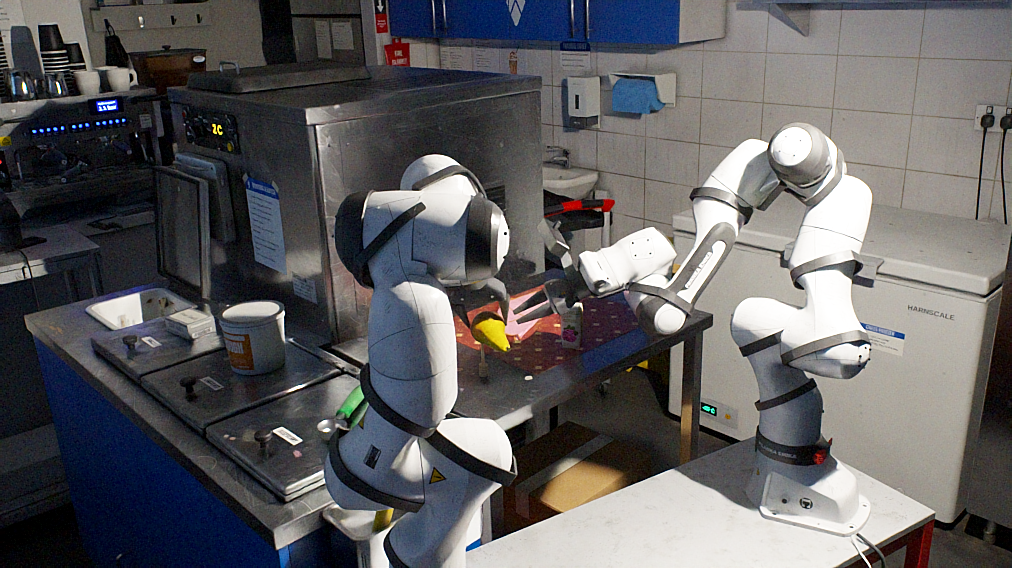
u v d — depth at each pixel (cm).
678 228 308.5
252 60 614.6
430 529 115.4
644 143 395.1
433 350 100.3
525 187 238.1
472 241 100.6
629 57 389.1
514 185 234.9
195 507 160.6
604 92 405.1
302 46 516.8
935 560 253.7
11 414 305.9
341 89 218.2
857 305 265.3
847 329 142.8
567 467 225.3
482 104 220.8
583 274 165.1
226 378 177.7
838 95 321.9
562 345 194.9
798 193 160.0
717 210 159.8
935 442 257.9
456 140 217.0
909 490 268.1
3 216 264.5
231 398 168.8
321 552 140.8
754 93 347.3
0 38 315.5
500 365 186.1
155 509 181.6
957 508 262.5
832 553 146.3
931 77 296.1
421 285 99.3
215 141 222.3
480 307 219.7
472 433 114.0
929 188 305.9
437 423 106.7
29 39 335.4
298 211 199.4
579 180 407.4
